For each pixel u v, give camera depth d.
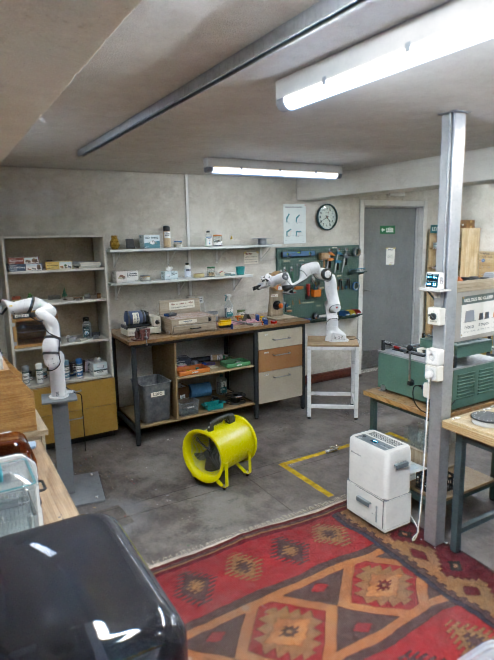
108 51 1.615
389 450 2.973
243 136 3.074
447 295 2.656
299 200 5.640
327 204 5.793
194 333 4.475
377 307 6.604
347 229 6.038
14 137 1.390
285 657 2.161
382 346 3.441
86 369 4.597
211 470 3.661
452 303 2.684
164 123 2.675
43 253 4.379
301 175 4.326
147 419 4.422
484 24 1.232
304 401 5.213
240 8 1.324
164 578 2.671
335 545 2.923
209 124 2.719
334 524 3.132
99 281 4.515
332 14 1.309
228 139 3.163
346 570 2.708
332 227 5.876
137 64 1.743
